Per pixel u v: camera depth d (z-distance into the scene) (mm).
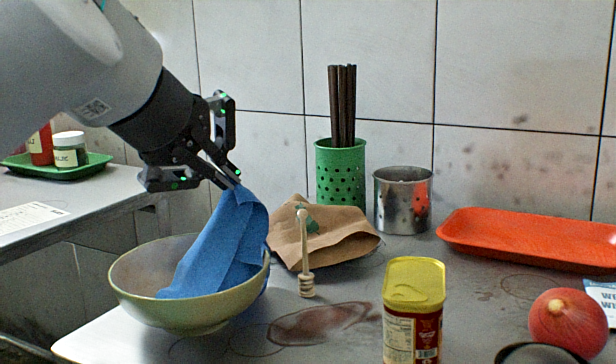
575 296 536
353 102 926
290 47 1069
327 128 1076
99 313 1610
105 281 1556
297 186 1147
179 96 519
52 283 1690
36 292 1748
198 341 620
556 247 810
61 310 1705
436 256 803
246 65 1130
